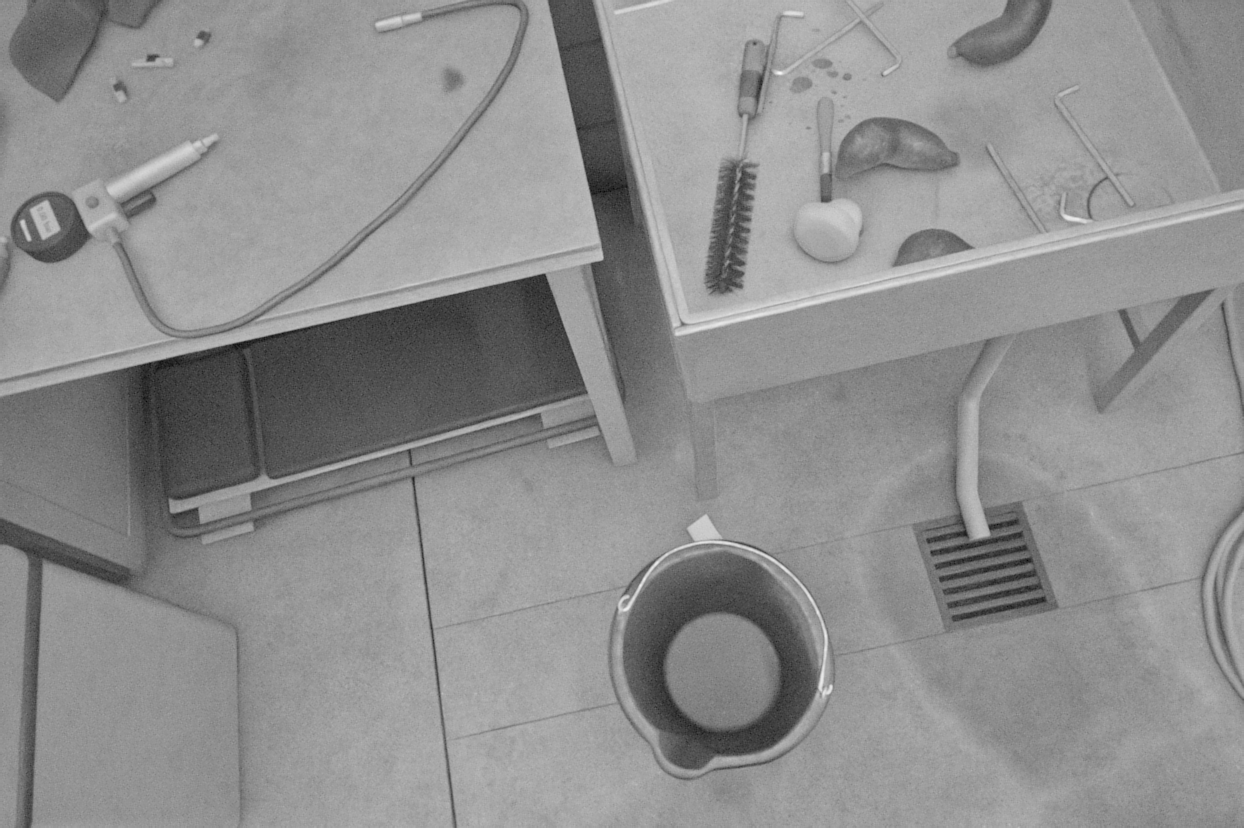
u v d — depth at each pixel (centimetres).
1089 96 150.0
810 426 196.8
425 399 195.8
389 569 195.6
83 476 186.0
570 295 130.2
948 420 194.3
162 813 156.5
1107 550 182.9
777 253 146.4
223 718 181.6
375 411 196.0
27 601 133.8
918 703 177.3
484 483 199.7
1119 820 167.7
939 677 178.4
